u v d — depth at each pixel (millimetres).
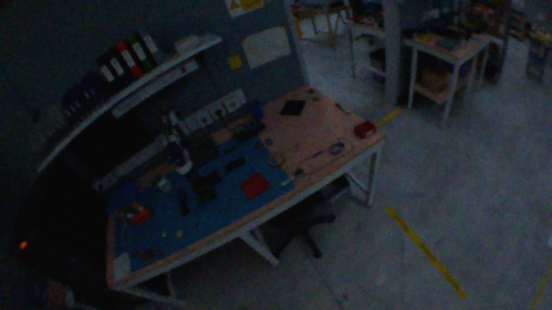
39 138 694
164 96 1145
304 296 1239
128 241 1003
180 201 1084
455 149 1545
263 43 1202
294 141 1151
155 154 1337
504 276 666
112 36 802
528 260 575
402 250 1219
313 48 3881
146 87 855
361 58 3126
